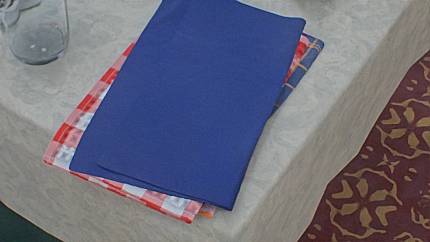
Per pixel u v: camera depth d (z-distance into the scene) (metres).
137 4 0.768
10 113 0.681
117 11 0.760
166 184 0.614
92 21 0.750
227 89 0.683
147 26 0.741
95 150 0.636
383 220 1.495
